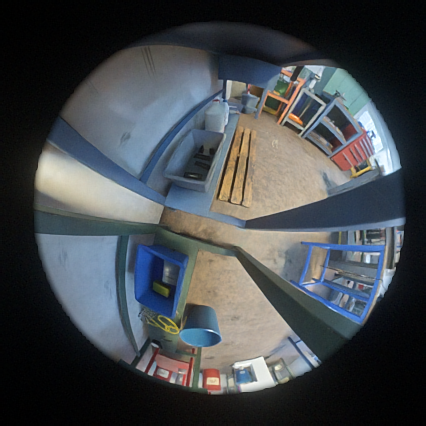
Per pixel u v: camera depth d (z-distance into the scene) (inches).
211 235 24.71
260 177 29.47
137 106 6.07
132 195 13.08
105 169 4.98
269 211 27.03
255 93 34.08
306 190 30.06
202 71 10.38
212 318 14.64
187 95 13.79
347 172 43.47
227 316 18.64
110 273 7.65
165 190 24.27
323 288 19.85
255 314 18.82
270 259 23.80
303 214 5.38
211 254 23.61
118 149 7.33
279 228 8.08
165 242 17.64
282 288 4.74
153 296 12.00
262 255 24.04
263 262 23.56
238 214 26.35
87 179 4.19
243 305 19.94
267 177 29.69
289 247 24.76
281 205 27.72
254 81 13.62
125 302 7.19
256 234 25.35
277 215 8.99
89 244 4.84
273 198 28.07
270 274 7.58
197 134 18.73
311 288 20.56
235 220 19.64
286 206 27.77
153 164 13.29
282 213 8.18
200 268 22.54
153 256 15.71
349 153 22.47
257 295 20.91
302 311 2.10
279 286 5.09
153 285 13.71
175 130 14.80
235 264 23.25
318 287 20.34
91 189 5.06
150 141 12.73
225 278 22.18
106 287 5.76
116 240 10.17
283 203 27.93
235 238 24.87
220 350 12.20
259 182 29.01
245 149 29.84
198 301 19.84
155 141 13.96
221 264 23.10
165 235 17.97
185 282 15.93
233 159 28.39
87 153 2.42
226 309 19.45
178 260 13.15
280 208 27.47
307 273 22.44
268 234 25.48
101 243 6.99
